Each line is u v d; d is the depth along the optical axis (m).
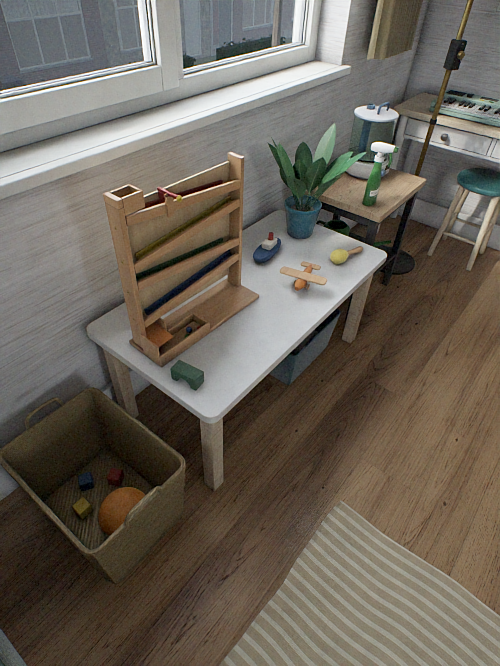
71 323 1.291
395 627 1.155
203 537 1.311
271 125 1.613
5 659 0.752
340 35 1.734
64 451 1.350
